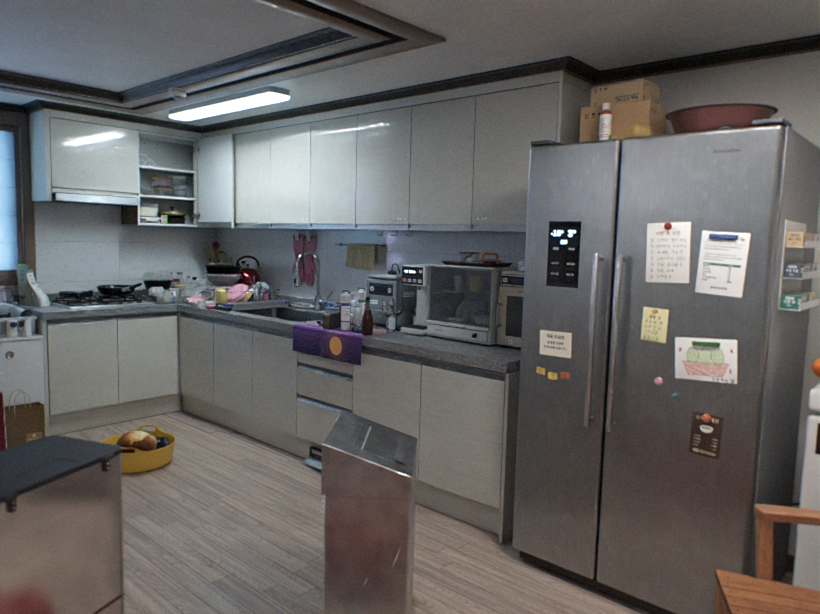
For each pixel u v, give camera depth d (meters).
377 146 3.755
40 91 3.823
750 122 2.320
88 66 3.452
